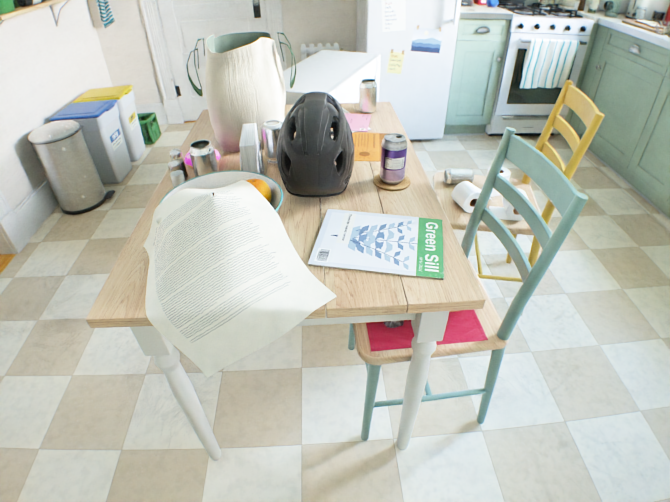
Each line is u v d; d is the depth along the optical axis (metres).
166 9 2.913
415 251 0.847
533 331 1.621
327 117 0.925
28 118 2.209
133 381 1.466
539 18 2.539
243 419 1.350
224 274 0.745
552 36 2.609
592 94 2.753
